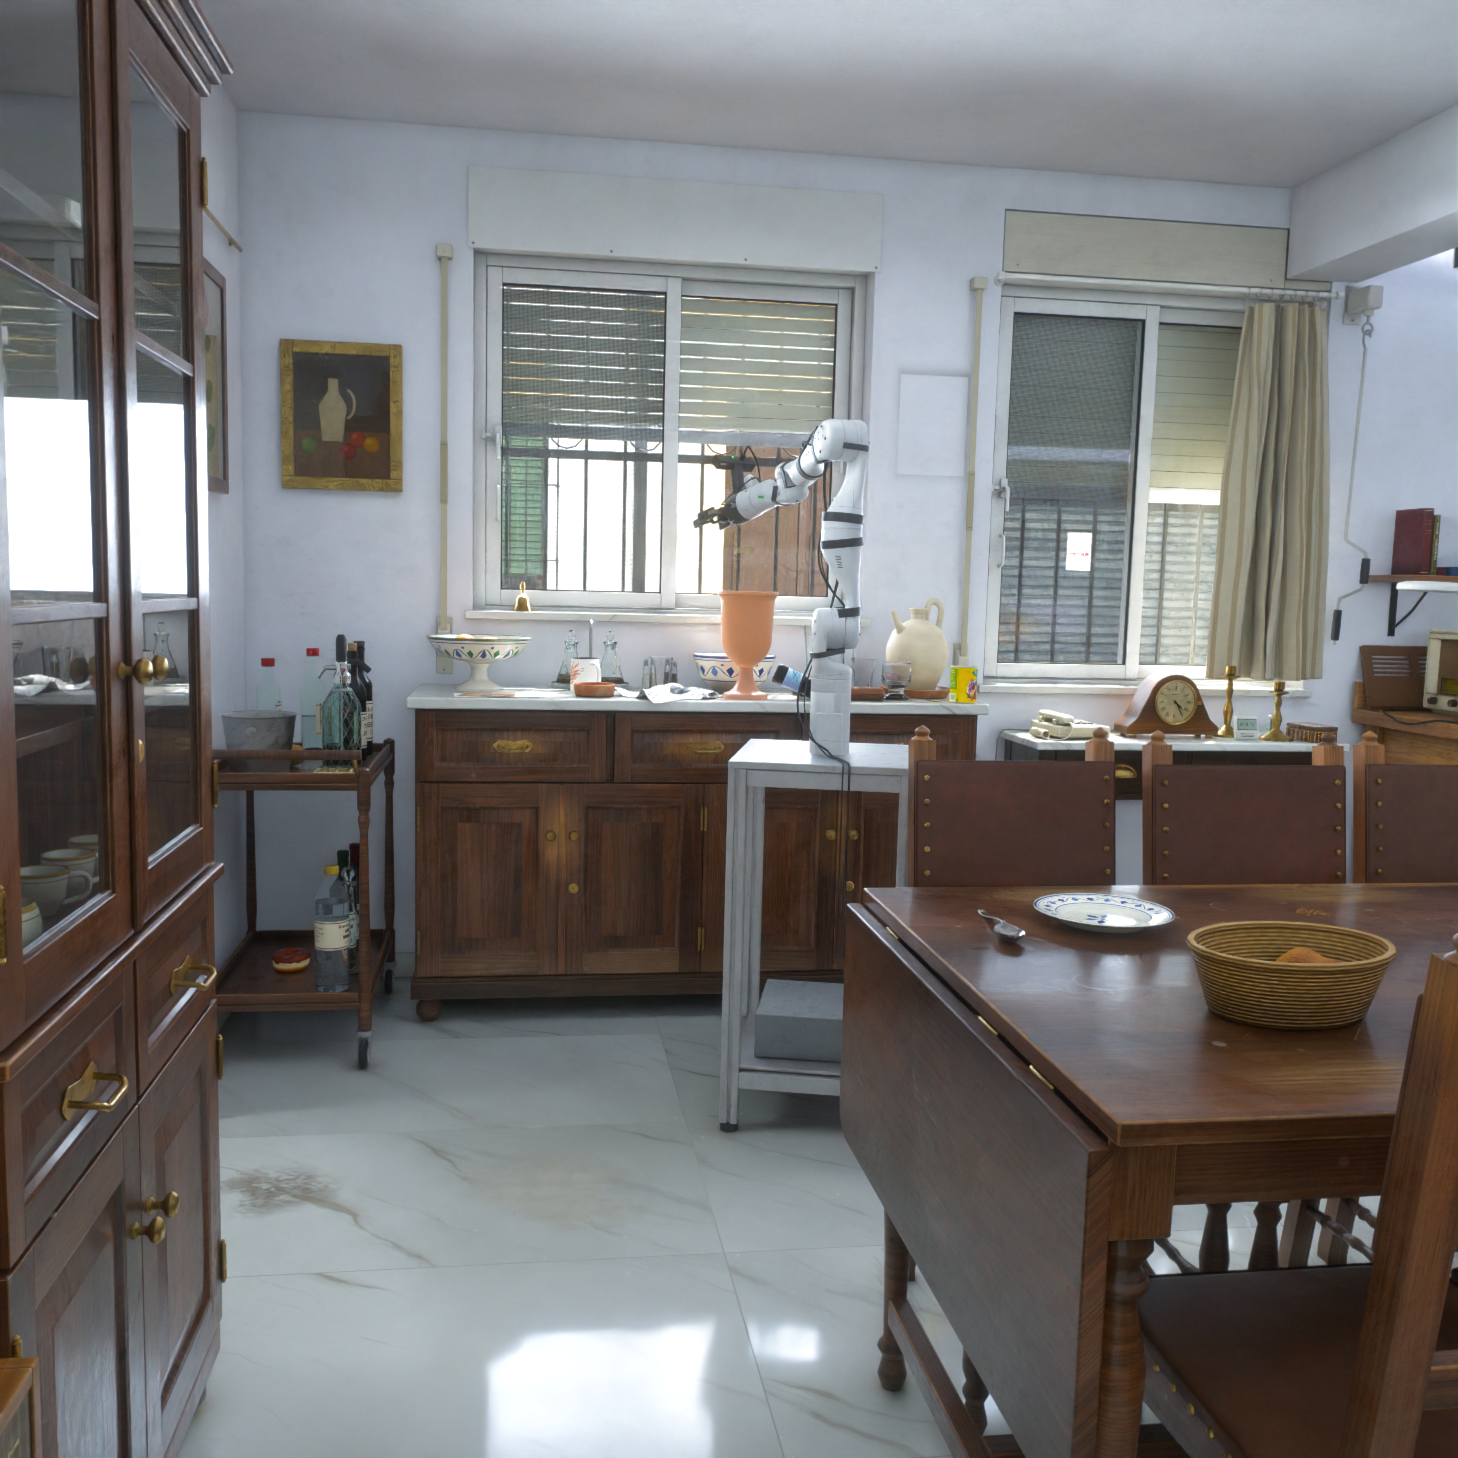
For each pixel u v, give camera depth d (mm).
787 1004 3092
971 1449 1665
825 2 2949
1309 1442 1183
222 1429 1902
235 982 3449
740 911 2915
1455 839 2369
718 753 3664
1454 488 4401
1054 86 3405
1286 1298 1418
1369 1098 1227
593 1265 2383
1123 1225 1231
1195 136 3748
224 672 3629
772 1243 2480
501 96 3573
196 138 1753
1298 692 4377
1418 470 4375
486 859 3605
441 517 3908
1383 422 4338
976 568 4197
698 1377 2055
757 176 3962
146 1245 1563
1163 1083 1252
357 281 3834
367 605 3941
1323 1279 1466
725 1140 2934
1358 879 2372
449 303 3877
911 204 4037
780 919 3744
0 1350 1149
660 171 3920
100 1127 1390
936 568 4178
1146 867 2290
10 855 1140
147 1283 1569
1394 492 4372
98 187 1357
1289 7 2916
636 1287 2313
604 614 4020
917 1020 1666
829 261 4013
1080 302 4253
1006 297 4217
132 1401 1512
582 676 3779
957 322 4099
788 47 3200
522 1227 2517
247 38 3228
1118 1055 1325
